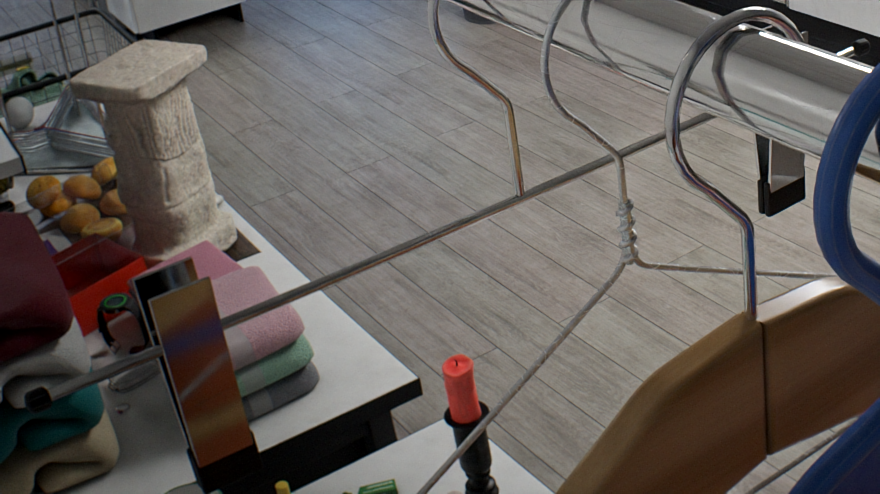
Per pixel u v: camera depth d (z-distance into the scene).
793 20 4.830
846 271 0.273
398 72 4.990
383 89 4.841
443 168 4.183
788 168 0.517
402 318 3.353
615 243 3.658
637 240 3.665
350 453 1.751
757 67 0.302
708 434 0.338
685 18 0.327
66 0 6.211
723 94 0.309
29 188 2.184
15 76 3.629
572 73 4.856
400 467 1.527
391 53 5.187
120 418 1.634
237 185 4.152
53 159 2.418
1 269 1.497
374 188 4.078
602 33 0.344
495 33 5.313
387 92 4.811
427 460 1.539
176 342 0.352
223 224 2.055
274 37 5.466
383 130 4.493
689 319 3.265
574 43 0.356
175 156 1.951
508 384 3.050
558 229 3.757
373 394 1.676
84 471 1.496
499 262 3.601
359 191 4.064
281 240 3.787
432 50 5.185
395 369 1.729
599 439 0.326
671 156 0.312
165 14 5.410
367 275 3.572
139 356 0.351
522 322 3.305
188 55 1.953
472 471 1.257
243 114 4.705
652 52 0.329
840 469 0.291
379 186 4.089
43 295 1.442
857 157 0.265
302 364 1.660
